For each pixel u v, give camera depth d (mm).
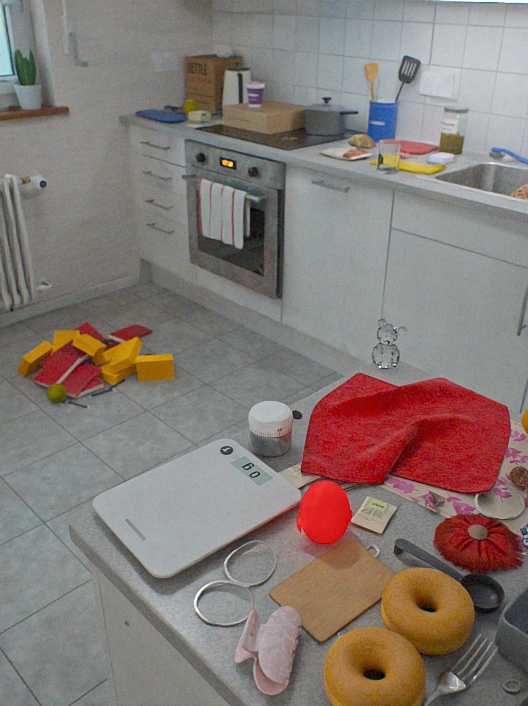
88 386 2770
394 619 672
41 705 1580
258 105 3062
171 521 812
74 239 3414
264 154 2687
